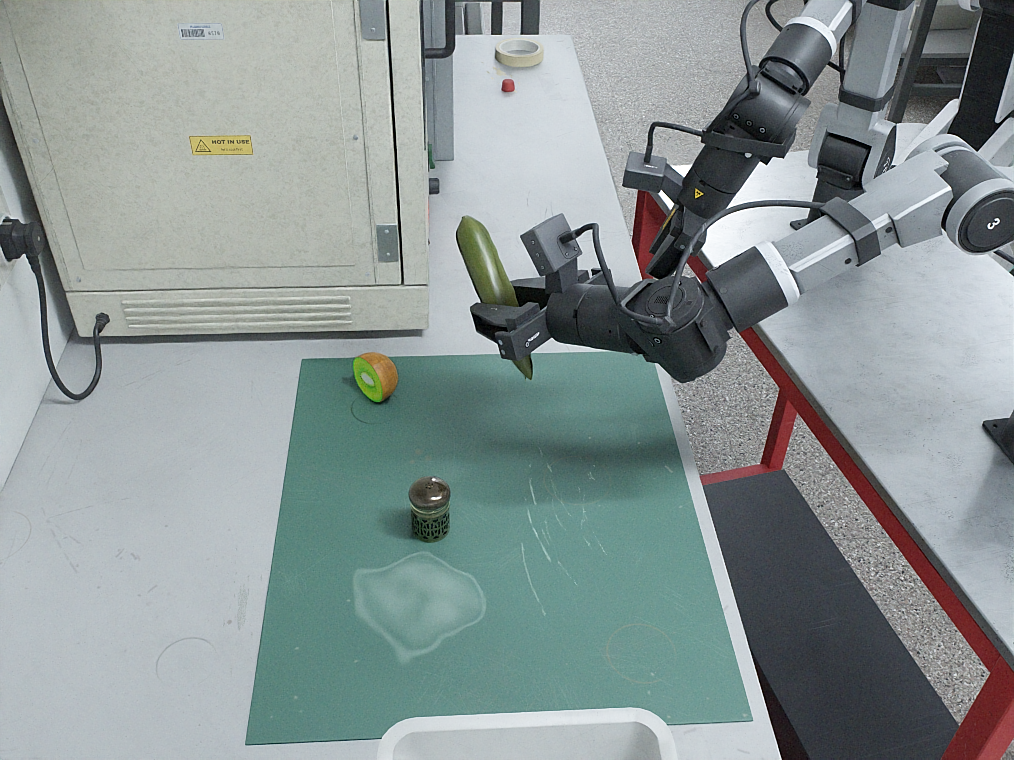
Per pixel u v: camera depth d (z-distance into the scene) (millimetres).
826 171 1304
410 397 1126
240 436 1075
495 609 907
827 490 2273
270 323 1174
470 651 872
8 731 808
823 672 1537
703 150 1051
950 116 2646
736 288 812
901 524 1002
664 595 923
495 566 945
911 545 990
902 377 1150
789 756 1491
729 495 1816
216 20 944
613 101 3808
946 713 1487
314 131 1023
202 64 970
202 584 924
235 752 798
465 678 852
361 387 1124
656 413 1114
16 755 793
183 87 984
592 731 747
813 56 999
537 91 1754
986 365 1170
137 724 815
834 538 2164
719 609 912
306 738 807
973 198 772
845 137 1282
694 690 848
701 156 1052
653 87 3912
